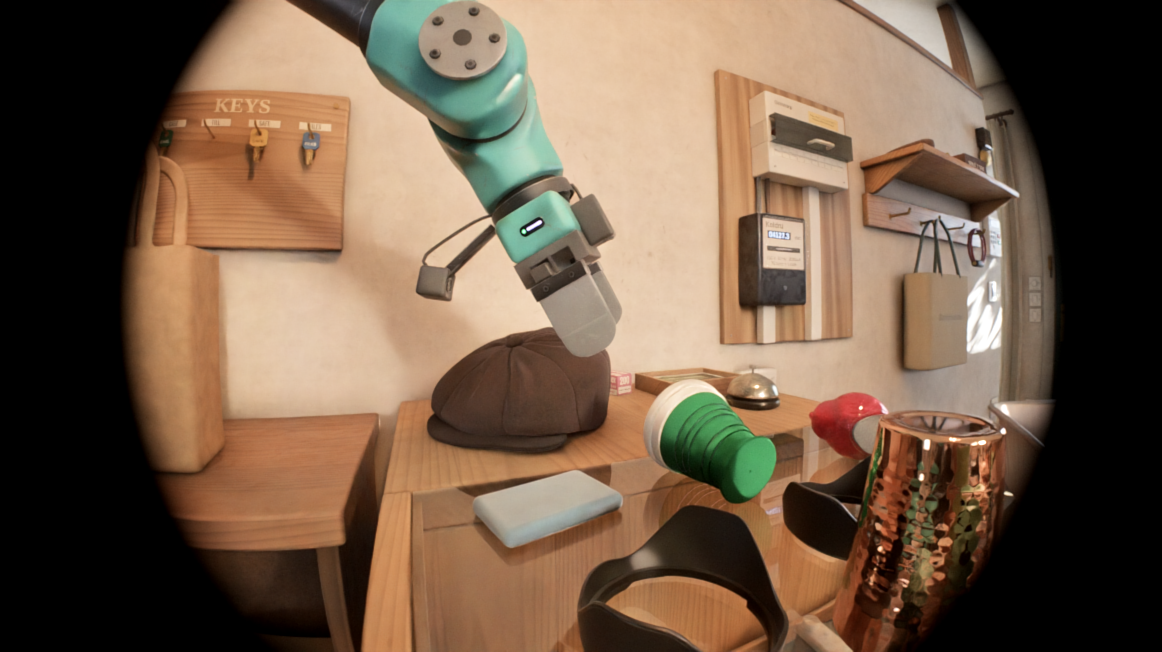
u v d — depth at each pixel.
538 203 0.281
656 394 0.718
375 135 0.675
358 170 0.665
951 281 1.202
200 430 0.383
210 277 0.433
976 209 1.470
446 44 0.216
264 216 0.590
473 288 0.740
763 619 0.181
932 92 1.402
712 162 0.954
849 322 1.121
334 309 0.651
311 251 0.637
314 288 0.639
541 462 0.408
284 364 0.620
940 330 1.169
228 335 0.586
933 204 1.362
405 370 0.694
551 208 0.280
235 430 0.525
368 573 0.500
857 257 1.166
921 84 1.368
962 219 1.423
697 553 0.223
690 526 0.226
